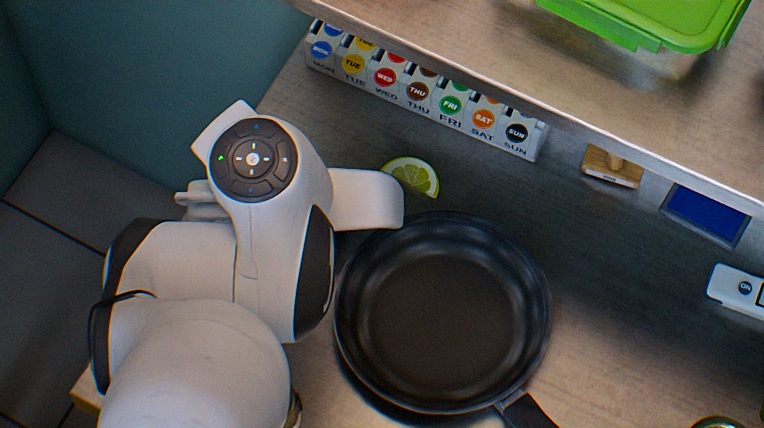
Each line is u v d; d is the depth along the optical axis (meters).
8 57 2.122
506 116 1.442
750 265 1.438
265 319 1.104
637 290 1.410
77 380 1.293
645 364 1.368
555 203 1.453
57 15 1.985
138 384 0.801
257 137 1.105
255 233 1.094
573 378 1.352
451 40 1.111
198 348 0.840
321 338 1.346
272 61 1.795
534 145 1.444
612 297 1.403
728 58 1.130
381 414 1.312
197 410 0.790
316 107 1.482
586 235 1.437
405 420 1.311
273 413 0.855
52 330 2.166
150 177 2.320
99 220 2.278
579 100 1.094
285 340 1.124
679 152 1.079
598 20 1.061
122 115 2.164
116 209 2.292
